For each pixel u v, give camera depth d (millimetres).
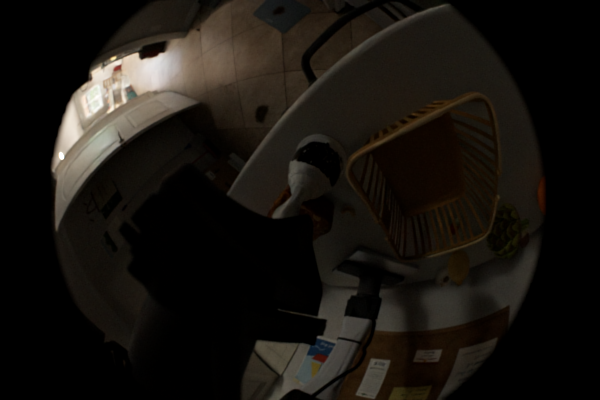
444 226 167
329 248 353
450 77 50
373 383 135
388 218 139
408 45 54
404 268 268
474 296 124
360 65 96
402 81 88
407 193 168
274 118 1037
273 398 189
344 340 178
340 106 139
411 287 364
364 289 289
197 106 1183
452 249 100
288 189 200
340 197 230
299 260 81
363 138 153
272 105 962
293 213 117
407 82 86
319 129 169
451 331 112
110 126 446
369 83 107
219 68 809
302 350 427
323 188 150
